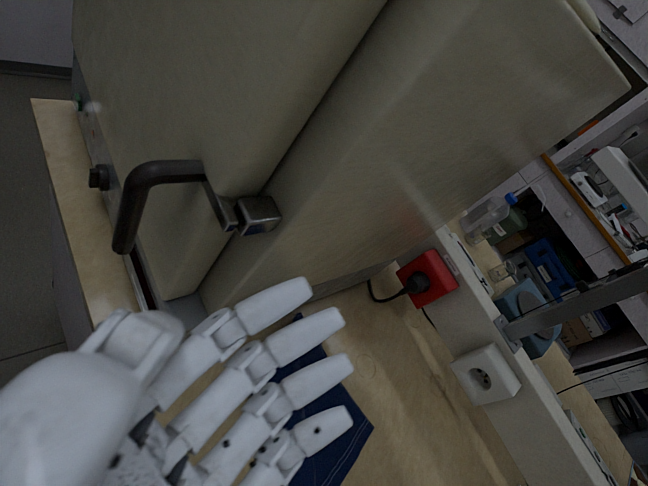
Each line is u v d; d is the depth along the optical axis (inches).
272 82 6.95
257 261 11.58
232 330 5.37
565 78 9.99
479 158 12.96
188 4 8.82
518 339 23.35
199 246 11.44
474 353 22.75
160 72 10.72
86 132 20.03
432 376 26.86
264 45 6.90
